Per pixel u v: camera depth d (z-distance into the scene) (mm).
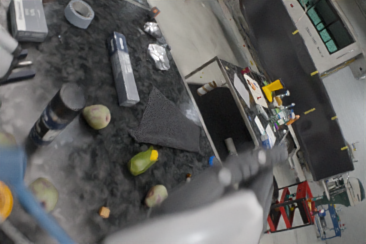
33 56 556
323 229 6422
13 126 448
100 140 641
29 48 552
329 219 7730
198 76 3533
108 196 584
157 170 780
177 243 146
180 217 159
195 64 3651
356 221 7047
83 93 404
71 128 578
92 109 600
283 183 5109
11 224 360
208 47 4665
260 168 206
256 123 2094
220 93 3084
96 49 780
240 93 2052
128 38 974
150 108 887
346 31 4048
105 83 751
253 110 2205
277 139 2608
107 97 733
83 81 676
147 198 655
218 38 5773
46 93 554
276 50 4901
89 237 488
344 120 7192
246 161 204
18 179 102
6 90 460
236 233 163
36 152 474
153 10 1195
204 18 5565
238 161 202
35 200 112
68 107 367
